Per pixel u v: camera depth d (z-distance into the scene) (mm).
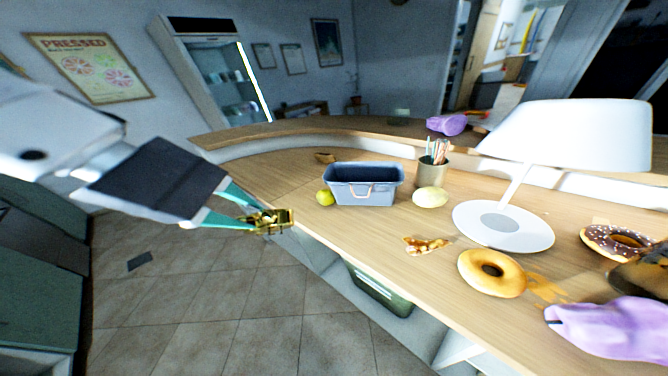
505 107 4044
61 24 1519
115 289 1307
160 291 1260
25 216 1347
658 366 258
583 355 274
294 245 1355
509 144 304
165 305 1177
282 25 2578
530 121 289
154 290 1271
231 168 959
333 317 1026
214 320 1075
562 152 261
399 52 3135
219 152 1003
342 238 502
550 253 409
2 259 990
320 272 1130
